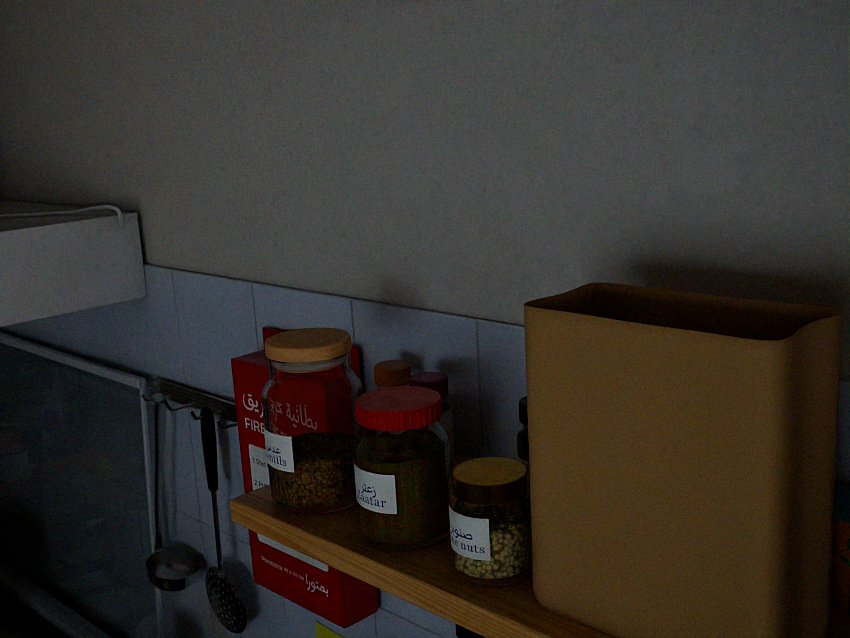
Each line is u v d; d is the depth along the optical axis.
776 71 0.786
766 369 0.601
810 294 0.803
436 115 1.052
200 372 1.482
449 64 1.025
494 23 0.973
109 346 1.674
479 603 0.792
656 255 0.897
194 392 1.480
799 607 0.671
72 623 1.879
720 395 0.625
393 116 1.098
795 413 0.624
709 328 0.732
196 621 1.653
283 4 1.191
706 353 0.626
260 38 1.235
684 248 0.875
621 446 0.687
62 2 1.566
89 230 1.467
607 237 0.930
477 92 1.006
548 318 0.710
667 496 0.669
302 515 0.976
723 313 0.721
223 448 1.480
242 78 1.277
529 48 0.950
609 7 0.880
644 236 0.902
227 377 1.432
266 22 1.220
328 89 1.165
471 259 1.058
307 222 1.243
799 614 0.672
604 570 0.724
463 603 0.798
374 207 1.150
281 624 1.465
